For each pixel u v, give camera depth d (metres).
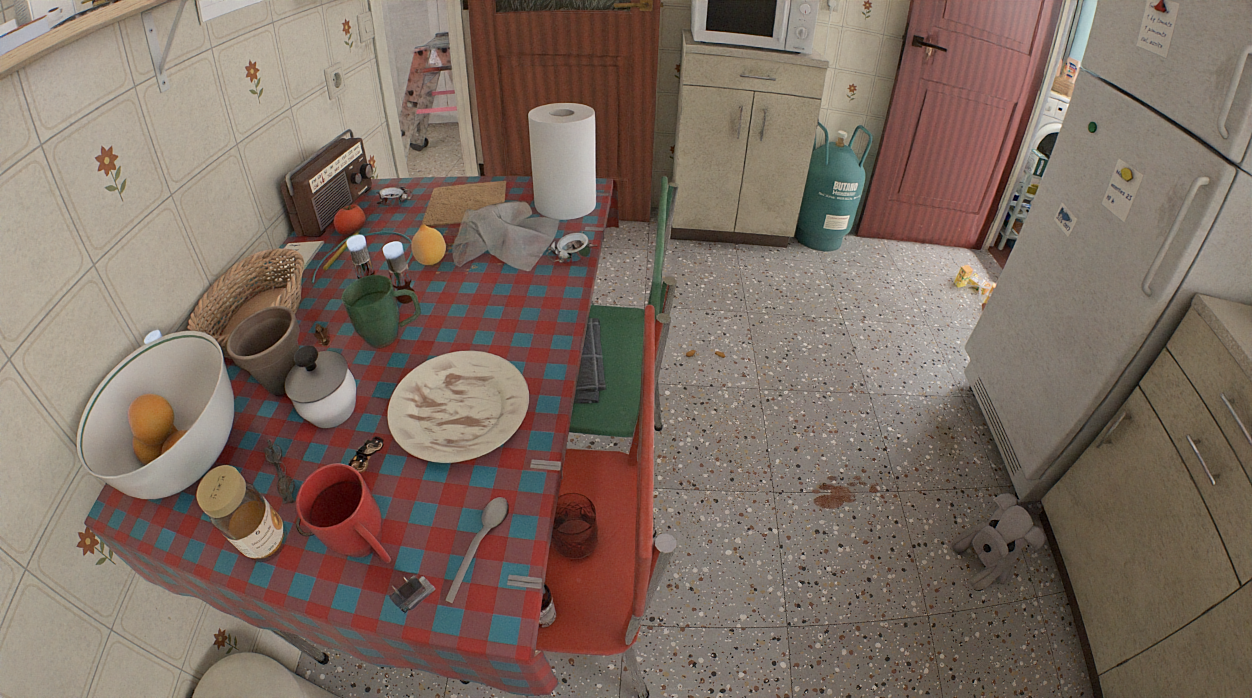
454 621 0.470
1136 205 0.852
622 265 2.247
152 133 0.583
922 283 2.248
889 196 2.352
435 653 0.472
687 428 1.615
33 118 0.347
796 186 2.118
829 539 1.330
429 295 0.856
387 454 0.618
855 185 2.141
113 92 0.480
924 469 1.494
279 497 0.554
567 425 0.673
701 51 1.768
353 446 0.622
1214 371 0.679
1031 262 1.293
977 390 1.657
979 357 1.571
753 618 1.171
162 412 0.511
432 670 0.535
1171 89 0.678
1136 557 0.837
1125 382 0.969
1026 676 0.968
